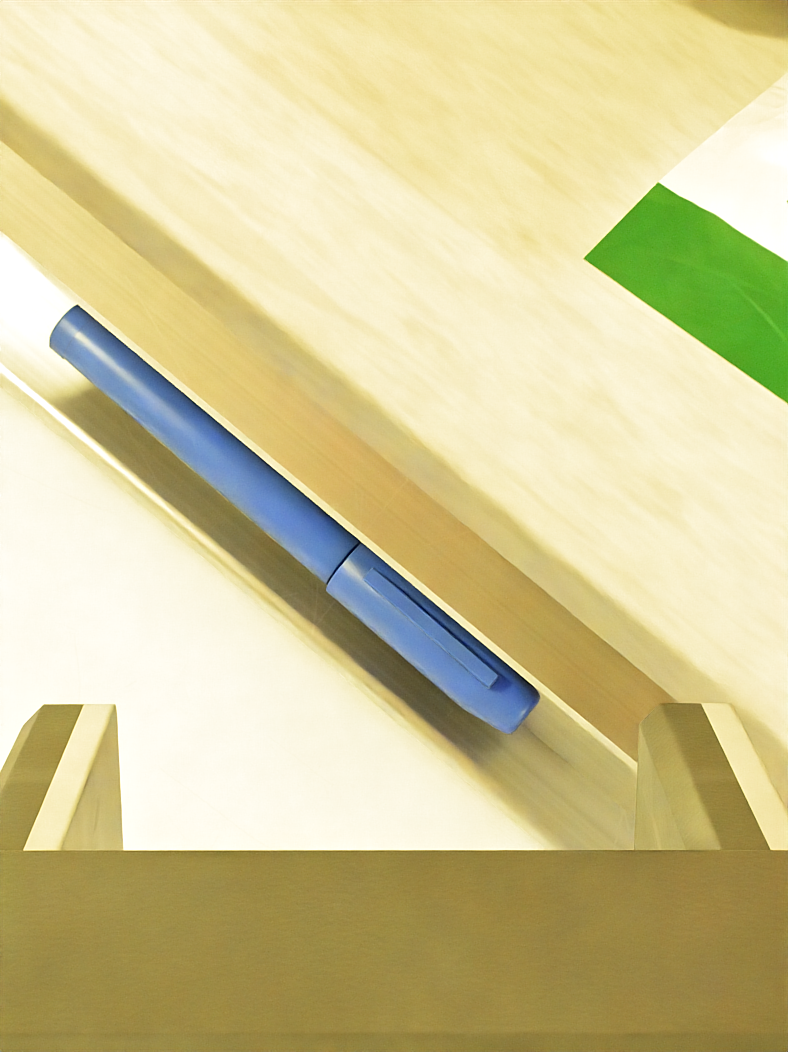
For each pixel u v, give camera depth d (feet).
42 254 1.538
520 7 2.040
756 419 1.875
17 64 1.869
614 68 2.032
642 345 1.884
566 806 1.591
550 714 1.579
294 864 0.470
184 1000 0.420
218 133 1.885
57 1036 0.409
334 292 1.834
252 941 0.440
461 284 1.869
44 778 0.616
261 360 1.539
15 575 1.592
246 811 1.547
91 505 1.635
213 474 1.576
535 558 1.756
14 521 1.613
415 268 1.866
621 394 1.854
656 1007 0.416
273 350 1.791
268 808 1.553
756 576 1.798
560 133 1.978
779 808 0.590
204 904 0.454
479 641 1.543
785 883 0.460
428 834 1.572
